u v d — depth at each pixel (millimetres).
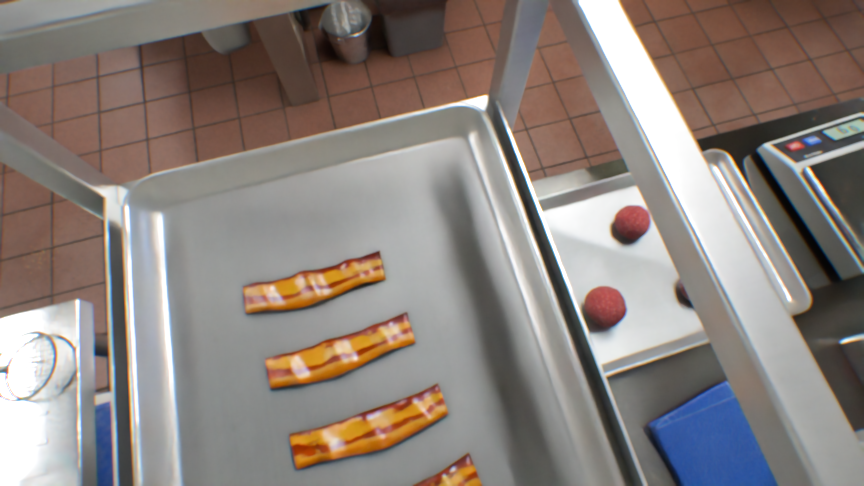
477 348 364
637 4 2203
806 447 171
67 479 706
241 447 339
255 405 349
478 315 372
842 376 757
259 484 331
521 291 378
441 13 1917
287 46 1690
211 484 331
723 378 756
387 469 334
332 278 378
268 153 399
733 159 894
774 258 817
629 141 229
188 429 343
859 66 2079
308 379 350
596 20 241
